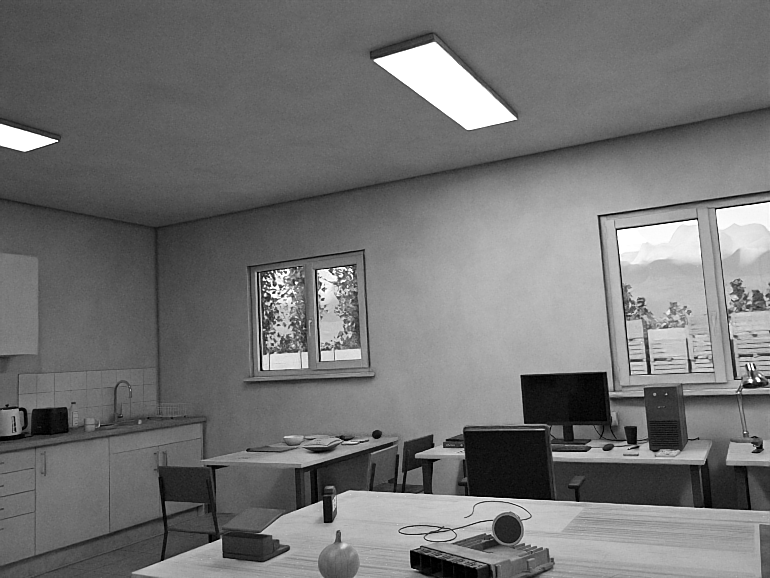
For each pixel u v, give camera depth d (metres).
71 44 2.813
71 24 2.653
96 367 5.742
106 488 5.036
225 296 6.006
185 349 6.190
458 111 3.738
